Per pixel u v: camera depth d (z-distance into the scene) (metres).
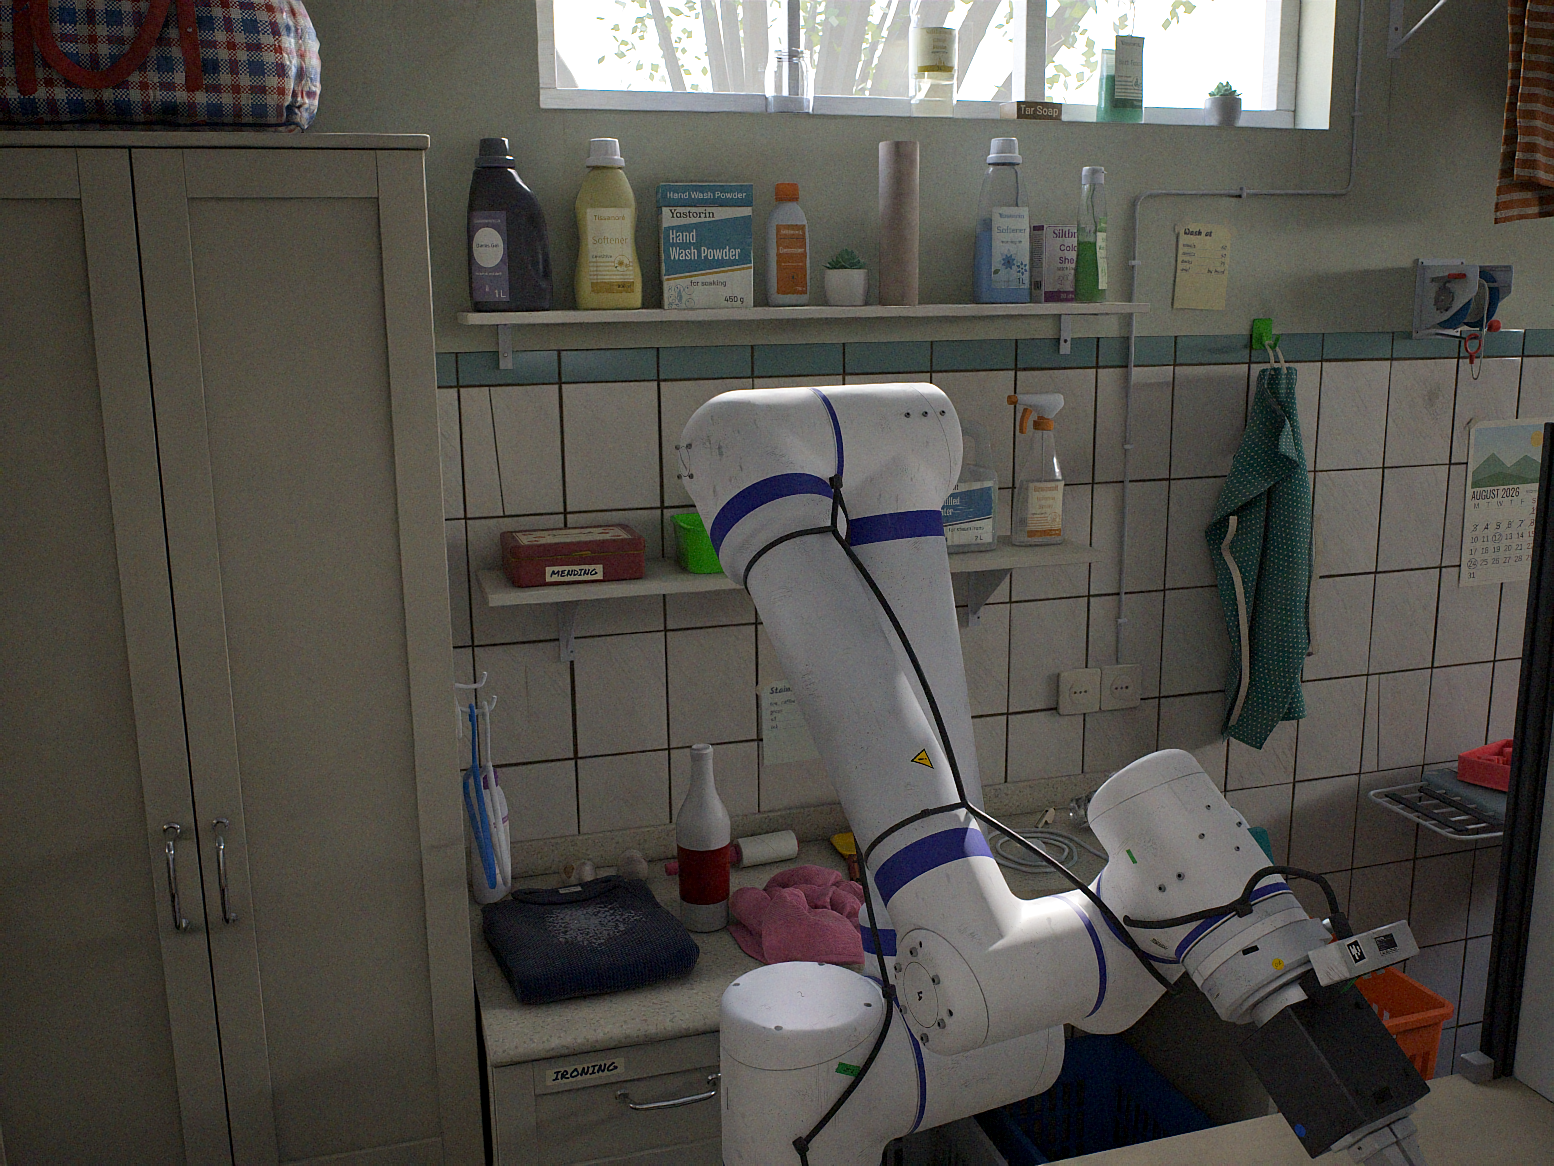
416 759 1.845
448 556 2.254
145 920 1.791
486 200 2.068
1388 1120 0.990
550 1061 1.891
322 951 1.866
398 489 1.772
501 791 2.276
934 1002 1.094
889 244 2.237
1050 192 2.431
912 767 1.190
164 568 1.709
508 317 2.052
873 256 2.361
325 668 1.796
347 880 1.858
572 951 1.995
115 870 1.769
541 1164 1.925
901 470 1.444
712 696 2.430
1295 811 2.843
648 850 2.431
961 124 2.361
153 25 1.669
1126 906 1.115
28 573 1.673
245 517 1.733
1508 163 2.507
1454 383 2.754
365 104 2.088
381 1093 1.929
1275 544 2.594
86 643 1.707
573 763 2.381
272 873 1.827
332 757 1.821
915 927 1.127
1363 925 2.955
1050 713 2.632
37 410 1.642
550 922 2.102
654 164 2.228
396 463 1.765
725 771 2.464
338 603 1.786
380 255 1.719
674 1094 1.963
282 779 1.808
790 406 1.410
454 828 1.878
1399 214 2.643
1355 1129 0.963
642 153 2.220
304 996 1.871
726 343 2.318
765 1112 1.327
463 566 2.264
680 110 2.223
